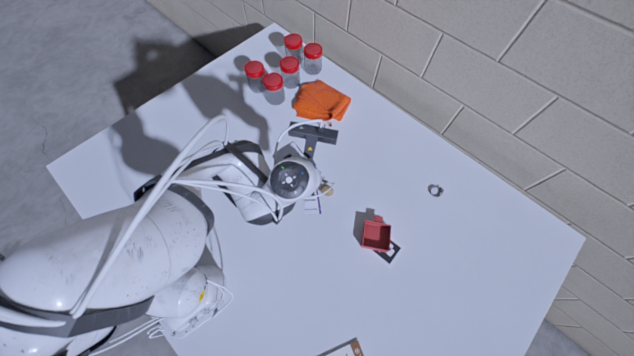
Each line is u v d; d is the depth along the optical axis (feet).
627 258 3.227
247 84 4.001
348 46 4.091
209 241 3.011
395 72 3.793
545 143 2.985
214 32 7.190
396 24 3.280
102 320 0.786
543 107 2.751
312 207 2.409
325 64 4.198
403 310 2.743
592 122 2.540
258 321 2.683
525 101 2.834
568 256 2.997
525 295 2.820
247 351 2.574
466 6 2.623
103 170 3.366
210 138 3.589
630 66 2.109
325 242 3.025
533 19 2.332
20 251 0.725
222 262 2.918
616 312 3.923
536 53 2.482
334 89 3.872
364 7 3.434
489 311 2.751
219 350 2.574
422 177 3.388
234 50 4.301
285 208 1.688
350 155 3.509
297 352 2.576
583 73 2.341
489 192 3.314
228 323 2.672
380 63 3.875
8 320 0.648
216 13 6.377
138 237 0.887
